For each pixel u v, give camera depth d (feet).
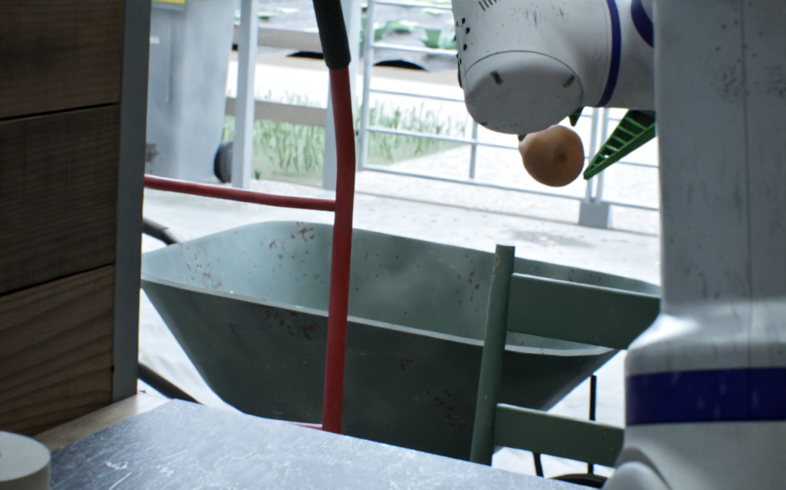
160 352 16.179
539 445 7.122
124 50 6.032
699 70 2.814
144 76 6.169
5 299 5.622
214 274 10.614
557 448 7.089
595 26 4.639
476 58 4.604
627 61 4.654
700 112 2.805
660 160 2.911
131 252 6.258
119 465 5.550
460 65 4.706
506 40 4.567
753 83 2.759
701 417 2.669
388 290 11.054
